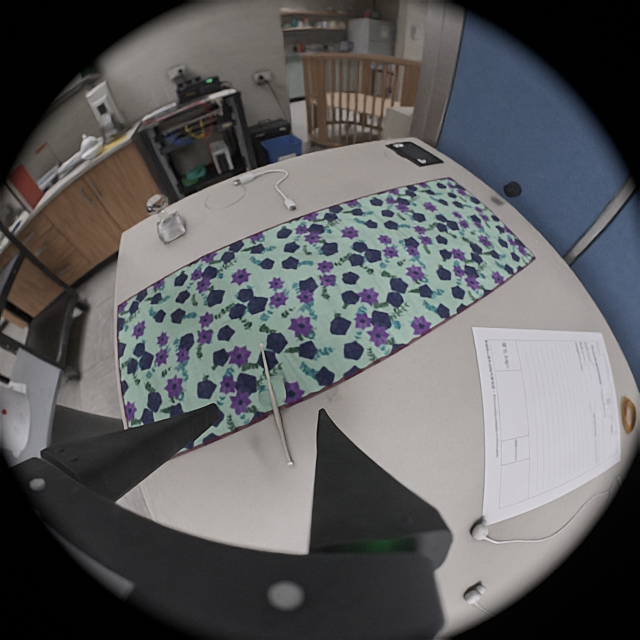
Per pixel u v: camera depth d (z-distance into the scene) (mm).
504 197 358
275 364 218
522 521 127
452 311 236
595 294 241
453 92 304
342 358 218
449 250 275
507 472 155
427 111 395
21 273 788
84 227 974
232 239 297
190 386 209
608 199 155
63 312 937
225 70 1006
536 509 129
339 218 303
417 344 222
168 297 258
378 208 313
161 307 252
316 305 245
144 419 193
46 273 768
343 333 230
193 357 223
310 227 297
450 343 220
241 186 358
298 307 244
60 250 944
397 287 251
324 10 1669
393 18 1676
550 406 177
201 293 258
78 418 394
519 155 275
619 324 200
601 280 221
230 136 1499
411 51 1209
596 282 233
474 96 273
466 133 350
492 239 286
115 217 1080
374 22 1699
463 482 159
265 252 281
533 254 276
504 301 240
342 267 265
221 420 195
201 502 160
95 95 525
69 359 1001
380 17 1800
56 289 1097
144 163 947
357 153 400
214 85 931
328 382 209
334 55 987
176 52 720
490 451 168
